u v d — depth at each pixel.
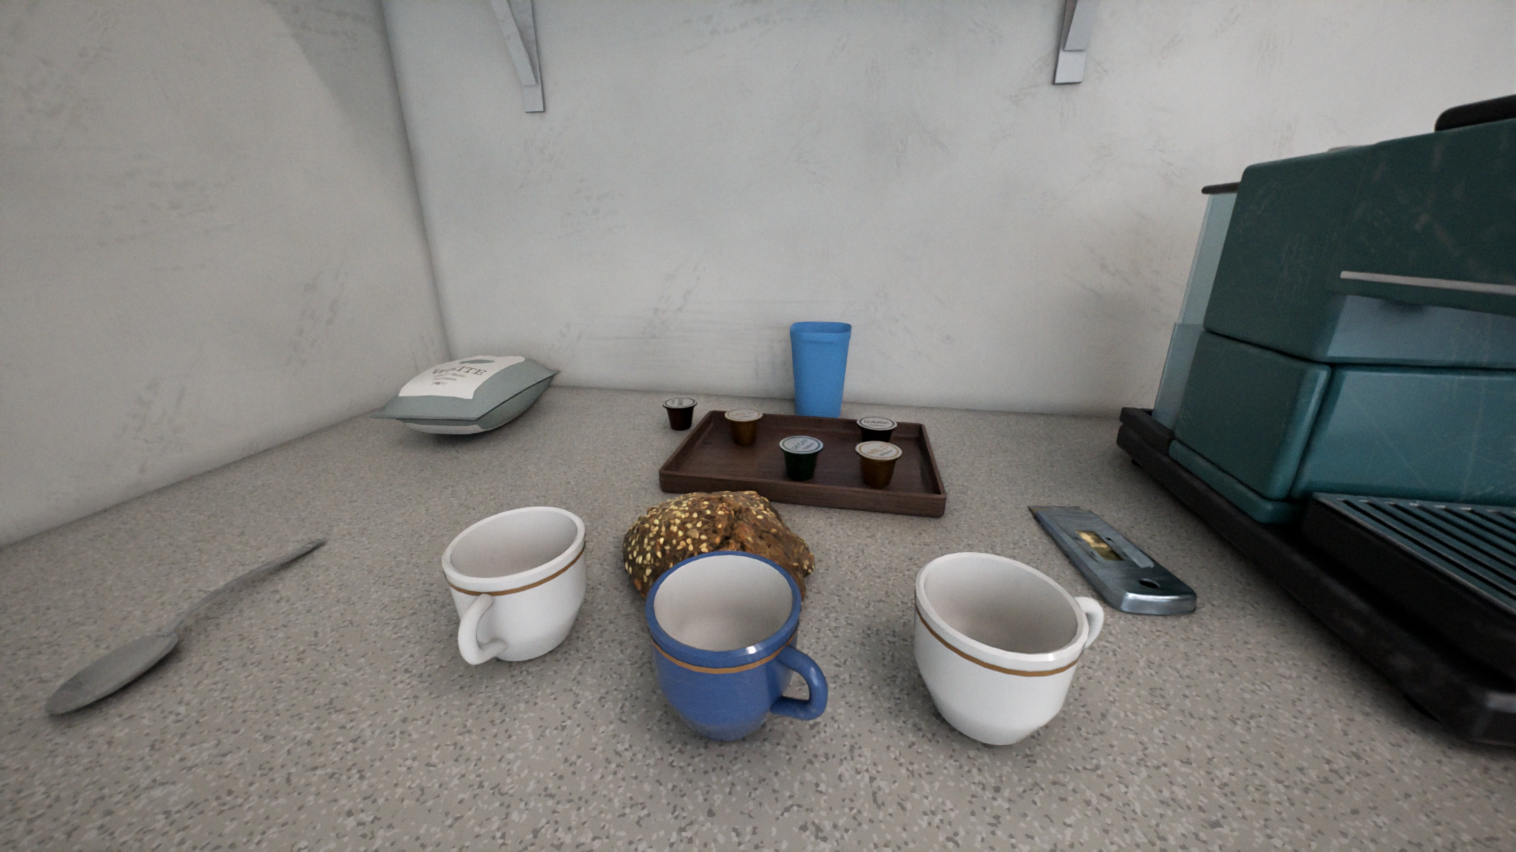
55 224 0.361
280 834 0.179
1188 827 0.179
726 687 0.187
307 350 0.531
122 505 0.396
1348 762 0.201
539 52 0.572
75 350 0.373
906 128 0.524
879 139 0.532
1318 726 0.215
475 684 0.238
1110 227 0.516
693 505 0.308
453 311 0.695
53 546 0.344
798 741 0.210
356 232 0.575
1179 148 0.485
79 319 0.374
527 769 0.200
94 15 0.373
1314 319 0.275
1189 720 0.218
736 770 0.199
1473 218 0.205
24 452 0.353
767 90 0.539
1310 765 0.200
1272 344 0.302
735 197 0.578
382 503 0.396
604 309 0.651
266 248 0.489
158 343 0.417
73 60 0.365
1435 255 0.218
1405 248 0.230
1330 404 0.279
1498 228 0.197
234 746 0.210
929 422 0.555
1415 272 0.226
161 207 0.415
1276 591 0.295
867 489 0.376
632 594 0.296
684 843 0.176
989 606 0.240
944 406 0.603
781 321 0.611
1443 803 0.186
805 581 0.306
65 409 0.370
